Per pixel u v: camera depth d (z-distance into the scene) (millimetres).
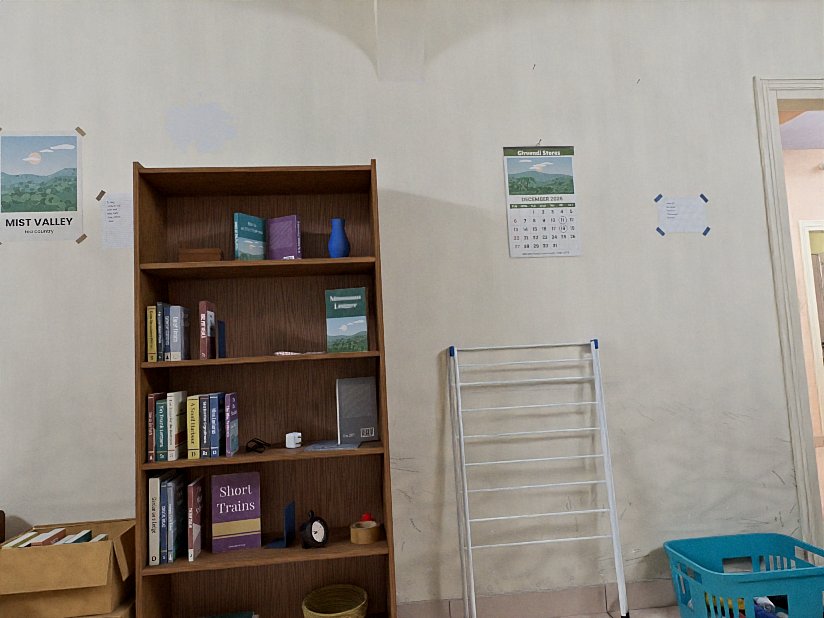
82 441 2034
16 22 2144
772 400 2319
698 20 2441
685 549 2191
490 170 2284
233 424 1892
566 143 2328
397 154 2250
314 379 2119
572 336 2256
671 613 2130
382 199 2227
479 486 2165
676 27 2427
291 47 2245
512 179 2286
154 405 1828
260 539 1902
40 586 1656
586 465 2215
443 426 2171
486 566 2140
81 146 2126
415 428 2159
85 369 2057
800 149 5465
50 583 1660
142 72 2176
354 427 1971
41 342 2050
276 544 1909
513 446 2192
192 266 1839
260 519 2054
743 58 2447
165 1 2210
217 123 2187
